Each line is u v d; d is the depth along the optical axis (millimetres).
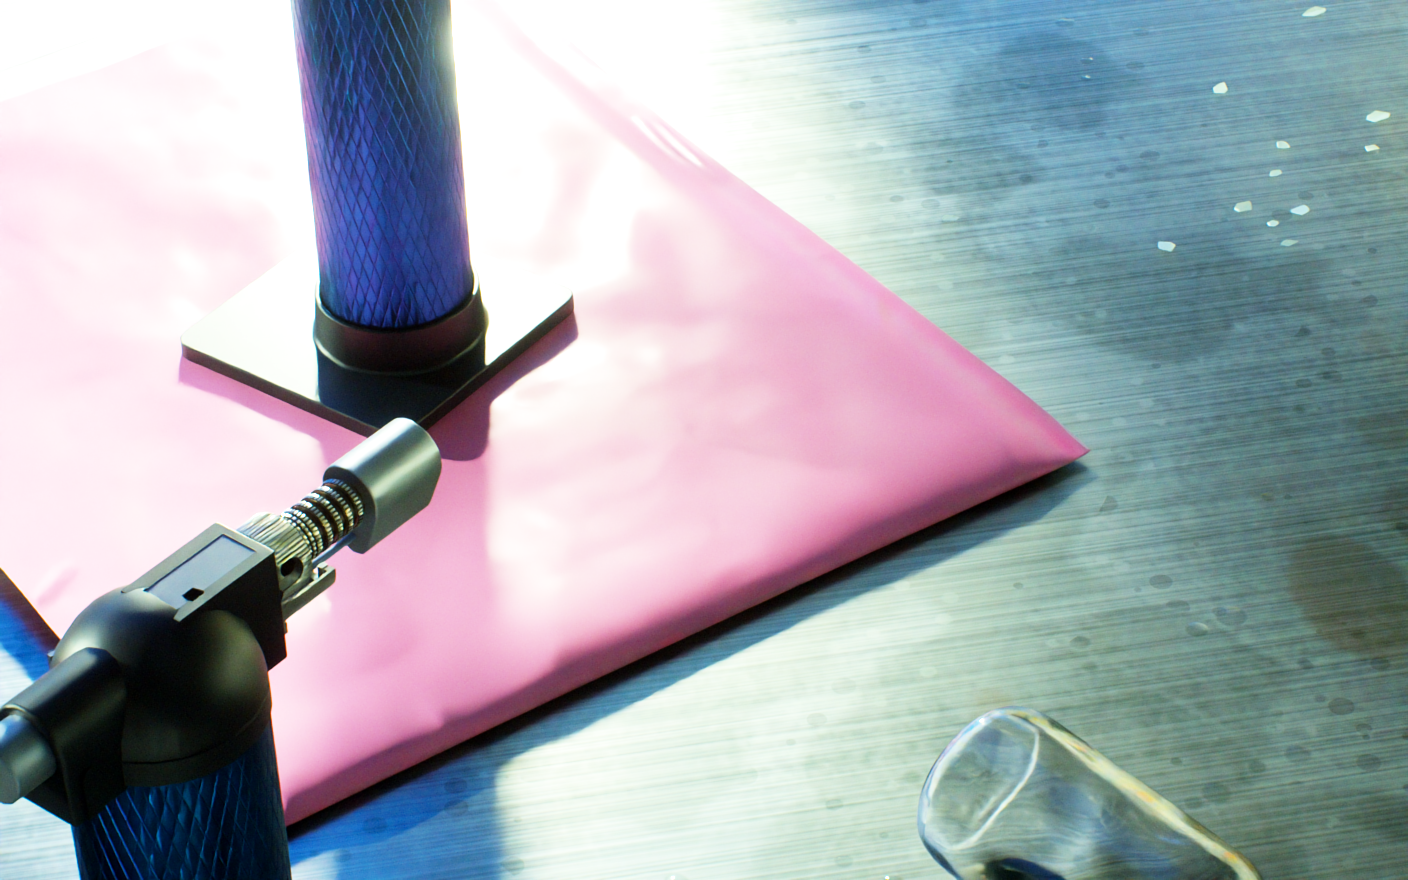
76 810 656
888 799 843
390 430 707
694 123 1063
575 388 953
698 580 894
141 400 954
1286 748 853
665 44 1097
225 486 926
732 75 1083
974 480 923
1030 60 1085
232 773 670
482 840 836
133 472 932
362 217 927
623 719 866
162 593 668
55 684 653
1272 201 1026
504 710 863
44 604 894
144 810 668
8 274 1000
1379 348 972
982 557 909
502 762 856
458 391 947
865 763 853
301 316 973
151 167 1038
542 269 996
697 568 897
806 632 889
